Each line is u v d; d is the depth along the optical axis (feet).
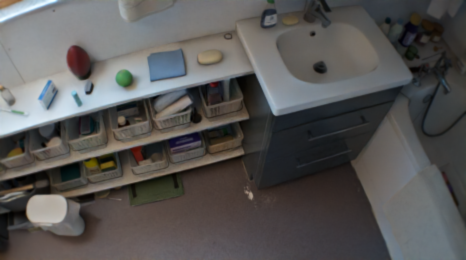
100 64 4.060
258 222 5.661
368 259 5.286
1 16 3.063
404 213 4.568
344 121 4.377
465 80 5.017
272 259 5.330
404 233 4.625
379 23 5.064
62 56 3.812
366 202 5.837
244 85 4.755
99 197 5.713
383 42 4.154
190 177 6.058
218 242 5.474
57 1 3.145
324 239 5.495
